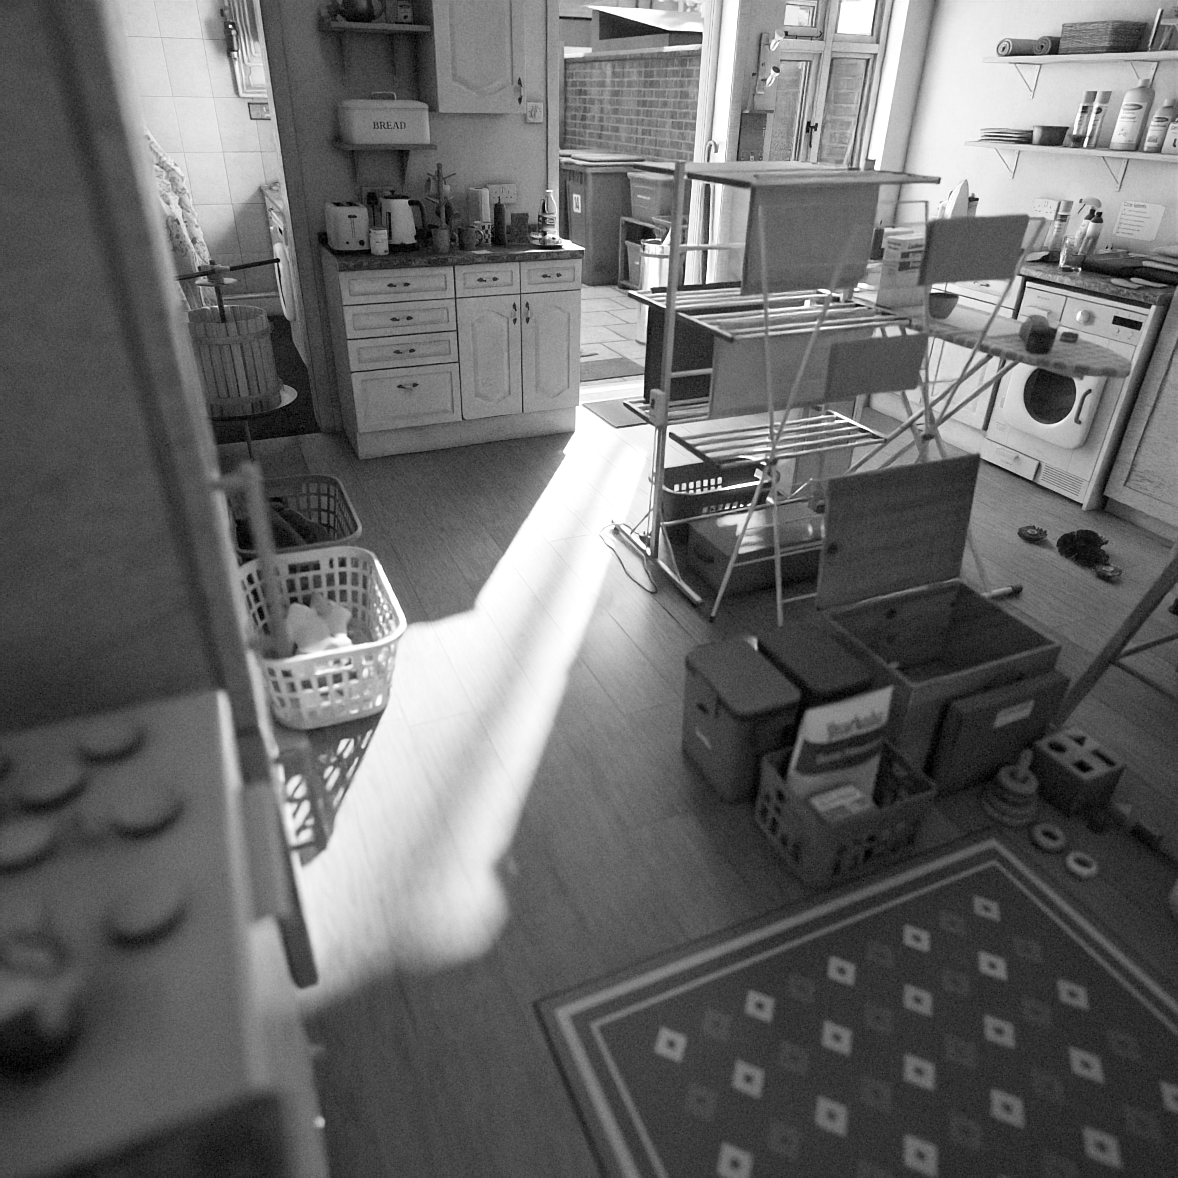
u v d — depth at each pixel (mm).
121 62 966
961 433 4274
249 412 3927
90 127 876
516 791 2139
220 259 6207
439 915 1814
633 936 1778
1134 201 3814
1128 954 1756
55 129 864
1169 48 3568
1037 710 2123
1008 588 3022
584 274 7746
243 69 5739
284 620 1261
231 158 5943
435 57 3485
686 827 2045
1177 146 3479
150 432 1047
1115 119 3824
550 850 1975
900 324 2683
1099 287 3423
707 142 4598
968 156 4567
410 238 3736
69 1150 626
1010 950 1759
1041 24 4058
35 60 834
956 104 4576
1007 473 4030
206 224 6068
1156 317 3269
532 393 4165
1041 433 3766
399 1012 1622
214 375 3817
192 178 5907
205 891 829
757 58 4338
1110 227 3936
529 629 2785
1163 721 2430
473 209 4017
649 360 3143
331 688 2255
